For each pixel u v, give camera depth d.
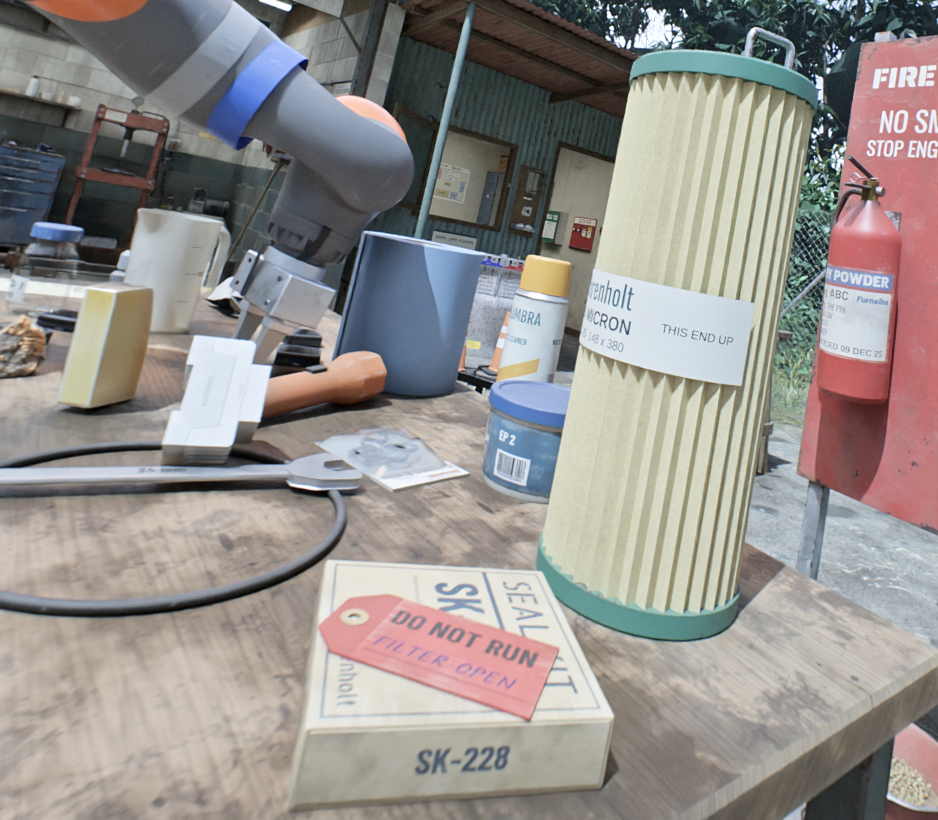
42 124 6.094
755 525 3.026
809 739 0.358
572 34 5.210
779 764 0.337
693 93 0.474
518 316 0.765
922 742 1.335
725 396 0.449
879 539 3.162
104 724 0.277
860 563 2.830
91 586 0.363
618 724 0.338
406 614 0.341
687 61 0.474
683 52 0.477
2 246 5.939
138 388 0.687
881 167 1.699
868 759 0.446
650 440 0.438
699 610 0.430
